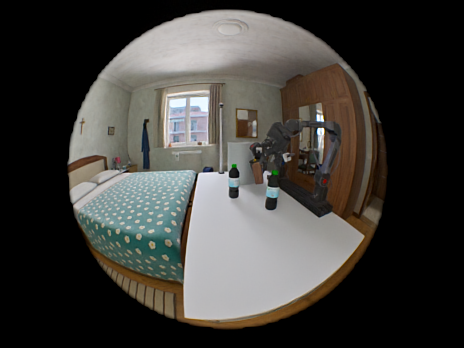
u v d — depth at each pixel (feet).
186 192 4.150
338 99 3.307
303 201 2.028
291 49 3.719
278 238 1.323
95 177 3.803
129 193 3.493
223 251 1.179
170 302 1.317
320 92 4.363
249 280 0.777
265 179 3.660
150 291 1.439
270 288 0.644
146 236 1.739
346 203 3.533
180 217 2.798
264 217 1.819
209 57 5.692
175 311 1.033
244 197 2.542
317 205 1.690
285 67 6.121
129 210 2.502
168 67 6.039
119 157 7.005
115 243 1.461
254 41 3.794
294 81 6.168
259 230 1.525
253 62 6.275
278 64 5.946
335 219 1.390
